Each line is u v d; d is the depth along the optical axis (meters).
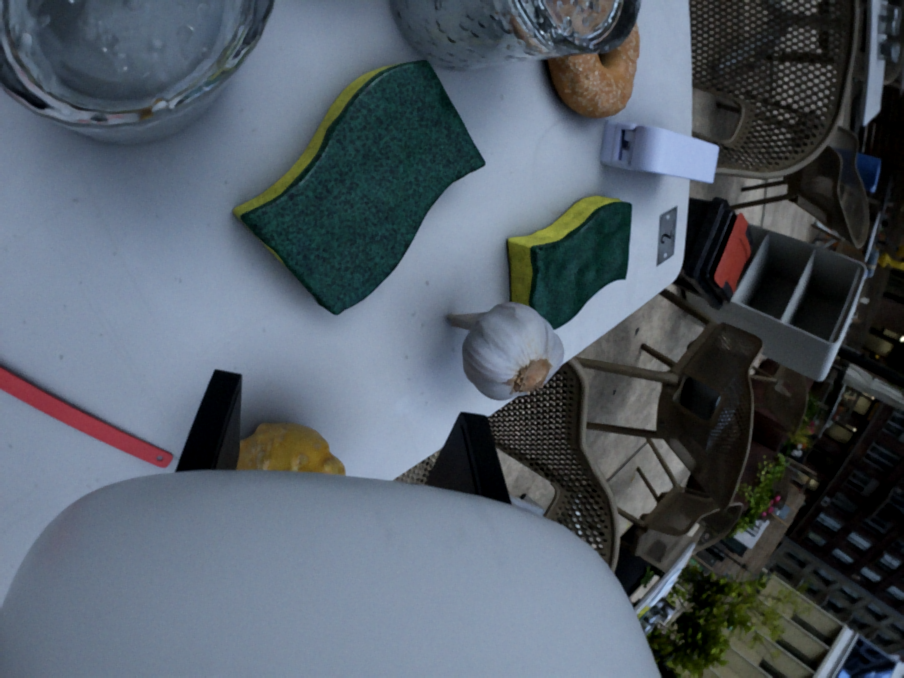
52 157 0.121
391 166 0.184
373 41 0.176
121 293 0.159
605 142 0.290
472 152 0.203
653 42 0.280
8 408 0.140
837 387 7.600
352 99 0.162
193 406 0.199
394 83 0.167
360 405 0.263
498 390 0.226
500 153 0.246
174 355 0.184
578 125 0.272
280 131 0.172
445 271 0.259
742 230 1.150
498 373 0.215
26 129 0.110
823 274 1.807
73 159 0.126
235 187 0.172
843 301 1.808
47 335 0.144
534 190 0.273
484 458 0.063
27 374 0.142
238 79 0.152
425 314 0.263
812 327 1.880
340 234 0.184
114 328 0.162
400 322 0.255
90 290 0.150
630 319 1.945
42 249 0.131
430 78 0.174
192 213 0.165
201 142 0.155
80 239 0.140
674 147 0.266
